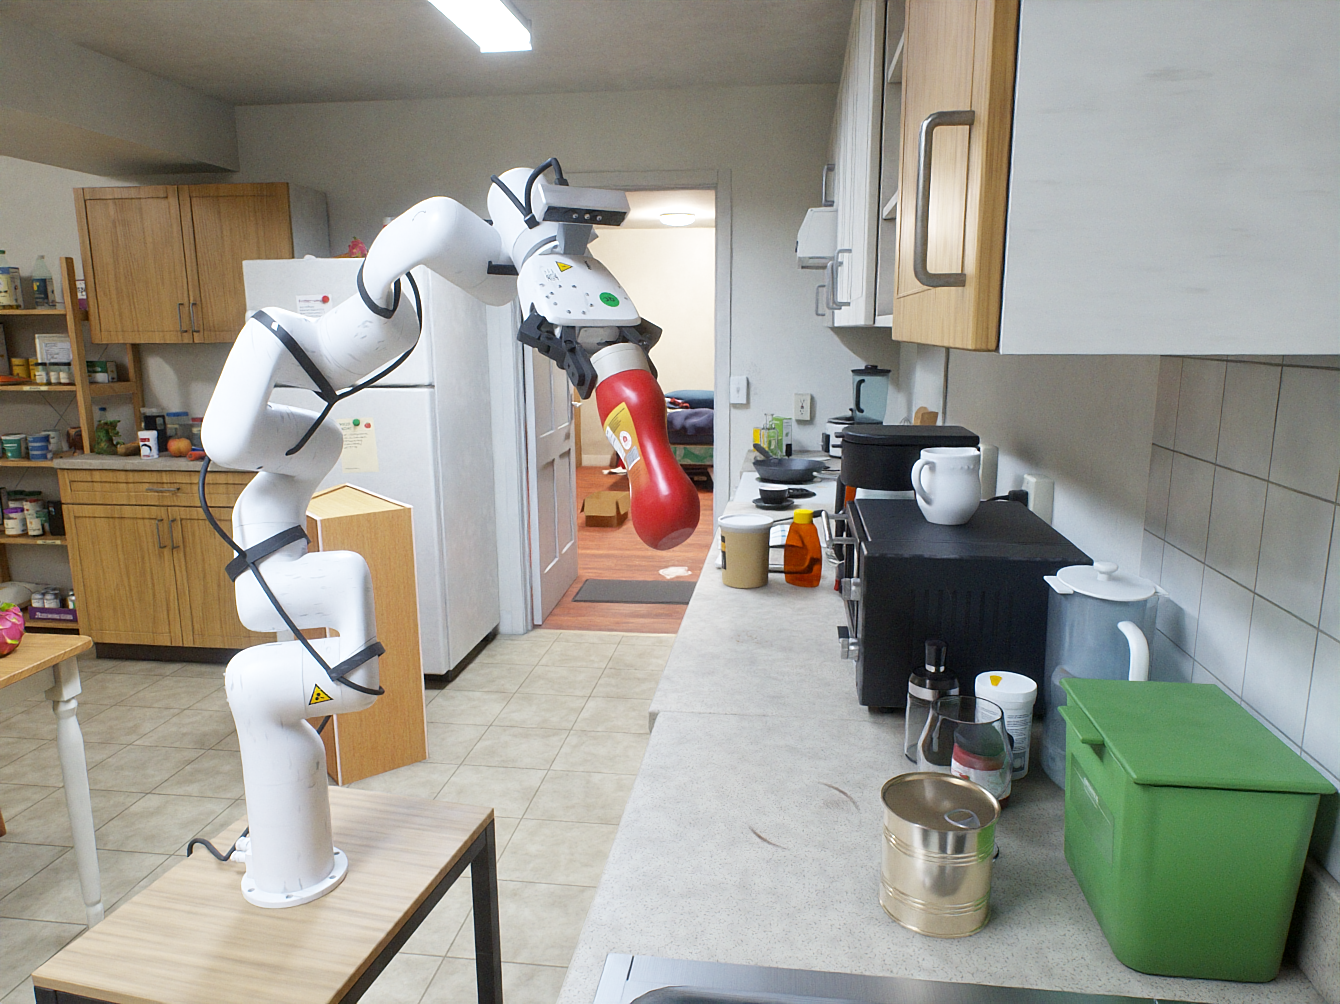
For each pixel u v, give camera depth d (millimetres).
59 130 3203
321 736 2971
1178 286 593
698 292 9123
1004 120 589
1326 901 714
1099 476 1326
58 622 4209
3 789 2876
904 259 1011
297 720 1102
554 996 1976
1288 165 571
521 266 899
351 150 3988
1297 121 566
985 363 2132
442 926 2210
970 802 824
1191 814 706
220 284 3840
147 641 3891
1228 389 921
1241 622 885
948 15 742
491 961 1345
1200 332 596
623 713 3429
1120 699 845
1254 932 723
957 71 695
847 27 3001
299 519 1128
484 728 3305
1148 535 1120
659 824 978
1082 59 575
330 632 2796
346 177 4014
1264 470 847
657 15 2878
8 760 3071
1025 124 586
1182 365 1031
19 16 2852
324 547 2746
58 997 985
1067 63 576
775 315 3891
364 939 1039
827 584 1888
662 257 9103
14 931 2195
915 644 1209
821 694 1323
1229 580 911
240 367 1019
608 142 3842
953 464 1332
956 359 2513
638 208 7530
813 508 2681
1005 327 612
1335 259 578
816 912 830
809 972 747
